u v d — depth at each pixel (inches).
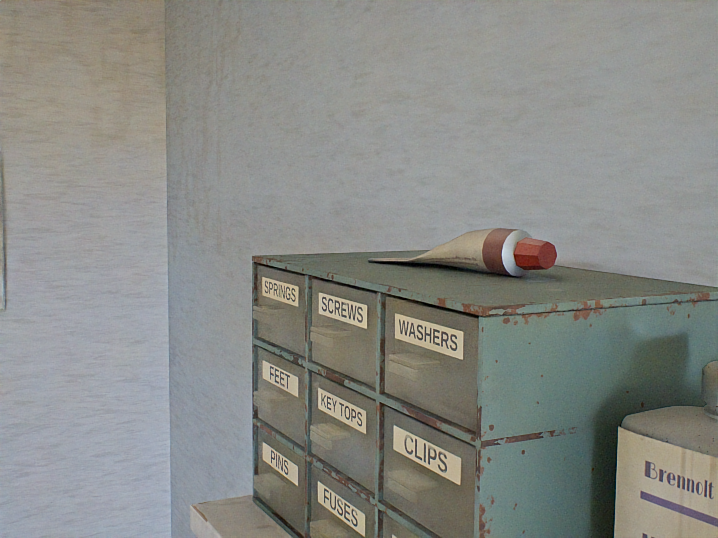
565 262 23.75
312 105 37.46
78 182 55.09
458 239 20.21
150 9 56.11
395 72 31.27
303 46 38.04
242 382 46.33
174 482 58.60
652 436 14.29
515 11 25.22
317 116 37.07
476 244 19.67
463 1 27.46
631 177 21.52
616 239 22.04
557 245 24.01
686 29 19.88
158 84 56.76
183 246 54.79
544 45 24.17
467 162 27.59
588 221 22.90
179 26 53.82
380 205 32.59
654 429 14.31
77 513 56.90
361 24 33.36
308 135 37.93
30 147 53.65
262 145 42.62
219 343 49.39
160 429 58.86
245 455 46.34
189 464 55.40
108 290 56.51
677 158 20.25
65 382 55.83
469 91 27.36
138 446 58.30
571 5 23.17
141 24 55.94
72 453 56.42
